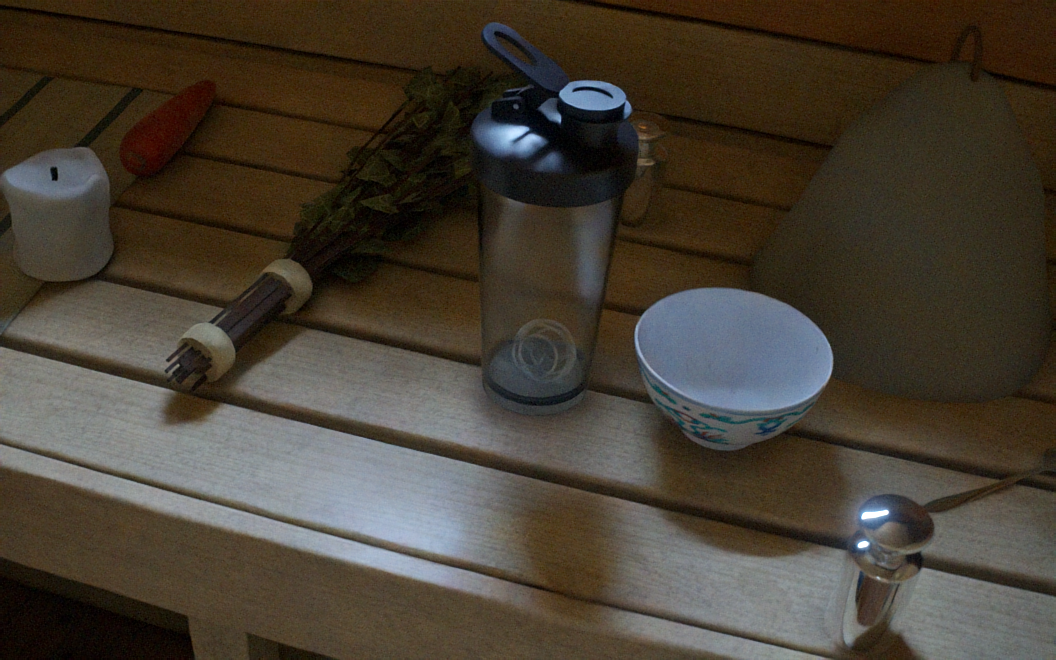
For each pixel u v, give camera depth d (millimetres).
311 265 859
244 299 876
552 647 678
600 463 761
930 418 808
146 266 902
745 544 712
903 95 805
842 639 652
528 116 707
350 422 783
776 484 753
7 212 945
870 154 811
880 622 636
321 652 741
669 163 1055
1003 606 681
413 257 927
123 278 894
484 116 718
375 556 693
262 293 831
